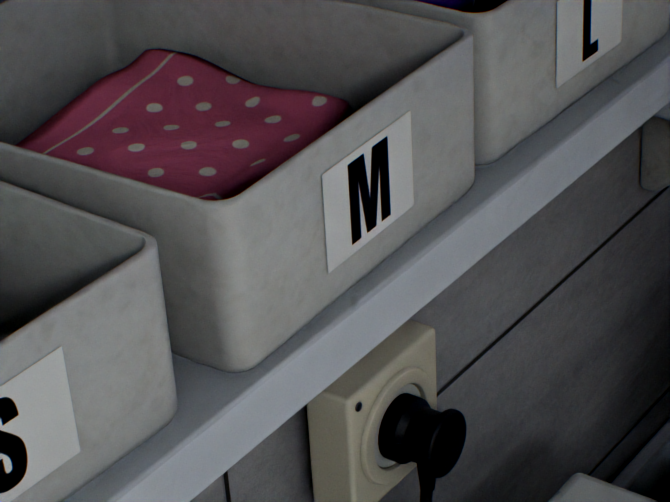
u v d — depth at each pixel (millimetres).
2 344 435
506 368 1127
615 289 1230
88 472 479
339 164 523
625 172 1180
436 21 577
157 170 574
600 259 1192
